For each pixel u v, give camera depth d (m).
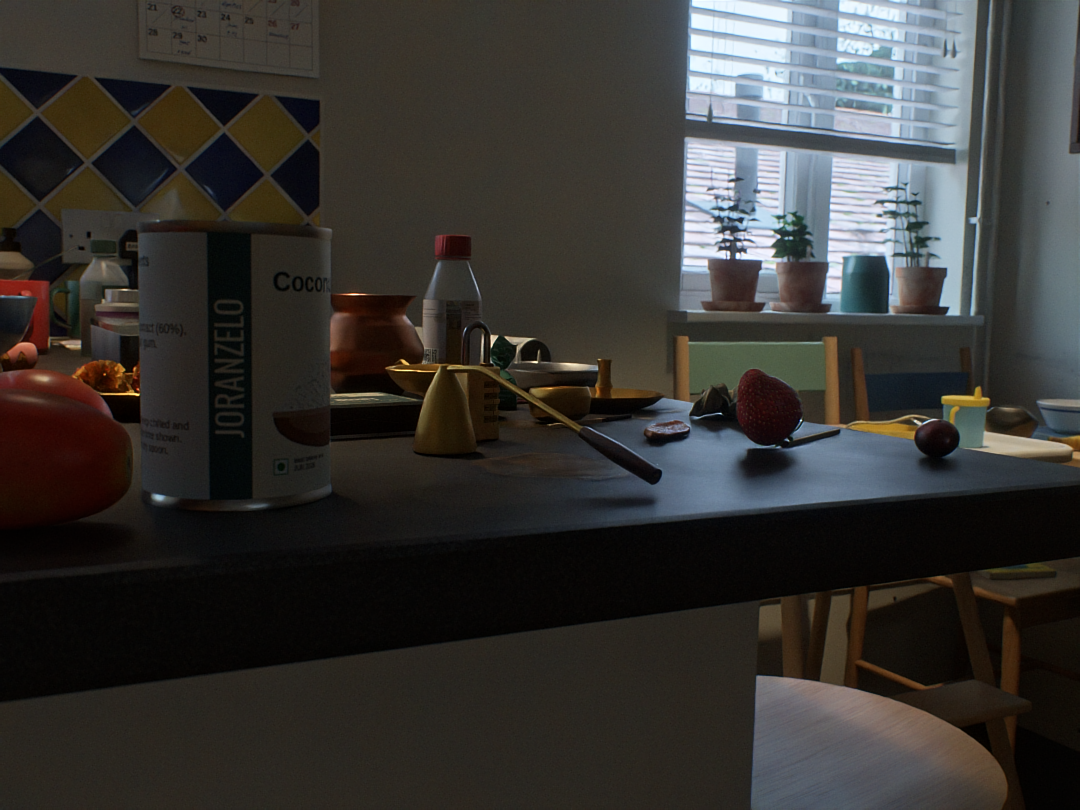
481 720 0.407
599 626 0.427
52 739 0.338
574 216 2.139
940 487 0.491
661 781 0.448
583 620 0.396
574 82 2.110
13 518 0.353
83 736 0.343
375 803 0.390
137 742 0.350
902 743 0.828
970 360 2.506
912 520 0.466
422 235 1.999
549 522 0.397
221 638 0.335
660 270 2.242
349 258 1.941
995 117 2.637
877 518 0.456
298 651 0.347
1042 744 2.425
